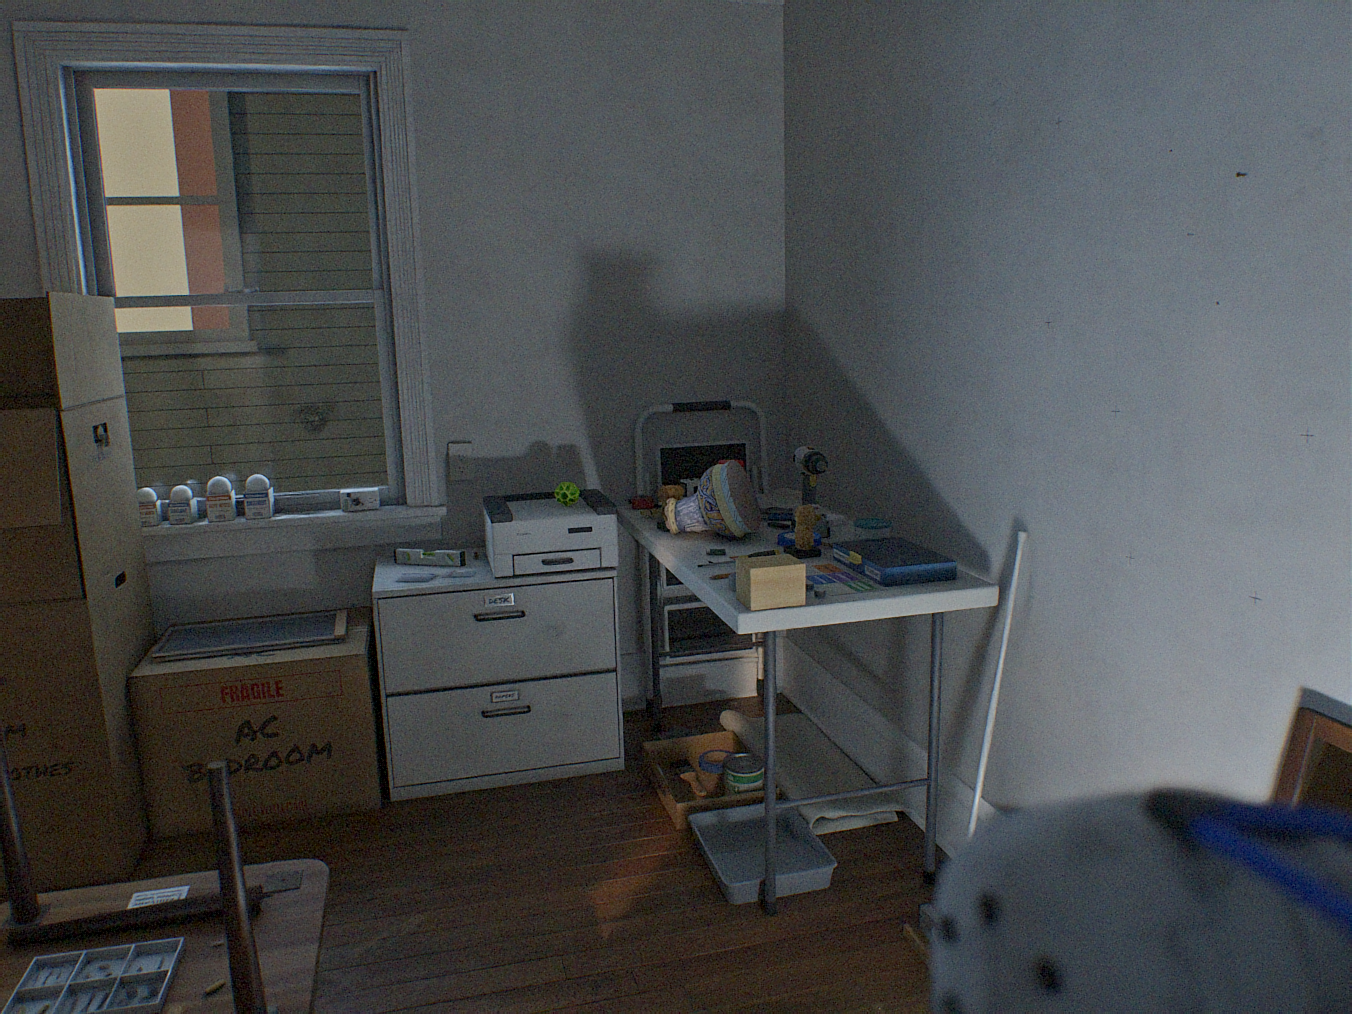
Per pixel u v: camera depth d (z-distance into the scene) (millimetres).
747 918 2170
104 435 2405
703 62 3065
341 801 2670
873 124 2572
